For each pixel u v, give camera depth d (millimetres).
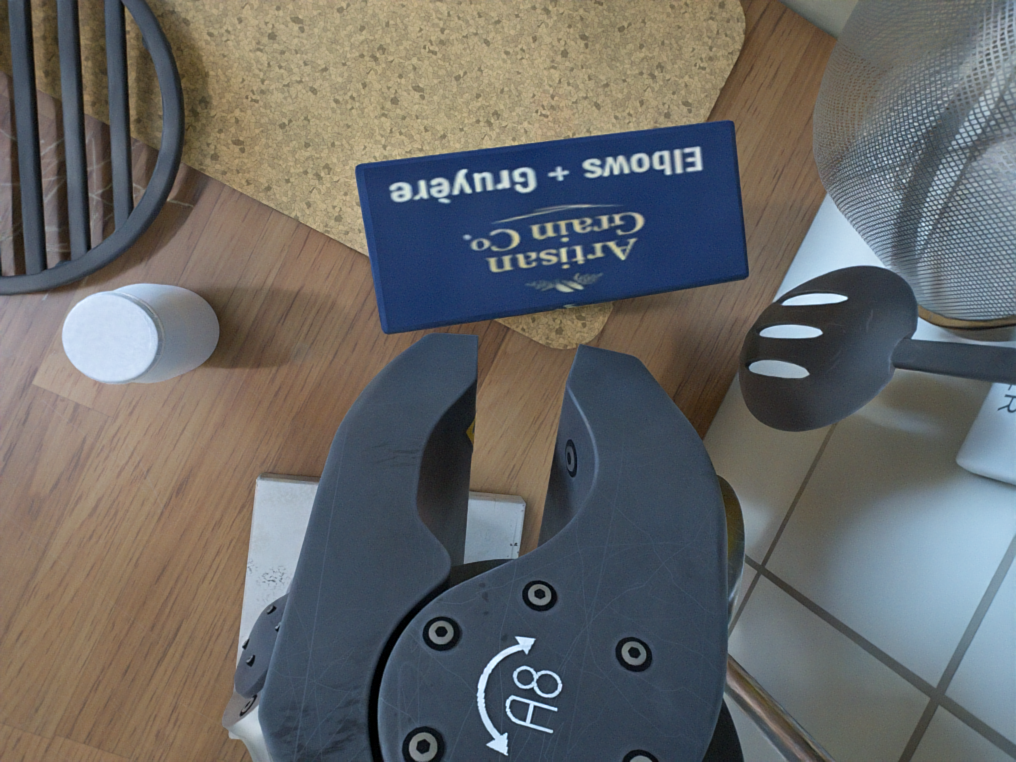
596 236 193
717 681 102
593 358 173
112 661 391
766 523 343
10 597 379
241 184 371
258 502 382
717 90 409
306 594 107
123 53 340
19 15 331
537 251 191
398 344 399
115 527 384
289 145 373
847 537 291
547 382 416
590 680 100
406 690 97
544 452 420
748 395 280
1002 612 219
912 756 225
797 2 411
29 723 387
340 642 101
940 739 219
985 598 226
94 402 375
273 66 368
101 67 355
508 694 98
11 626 380
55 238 364
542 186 189
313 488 386
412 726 93
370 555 113
